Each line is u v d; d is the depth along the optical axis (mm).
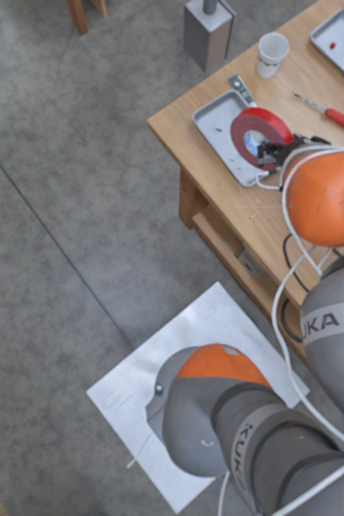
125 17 2208
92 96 2108
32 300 1887
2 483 1726
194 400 737
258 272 1572
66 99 2103
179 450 739
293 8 2228
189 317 1203
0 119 2076
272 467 476
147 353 1181
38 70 2136
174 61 2154
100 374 1821
